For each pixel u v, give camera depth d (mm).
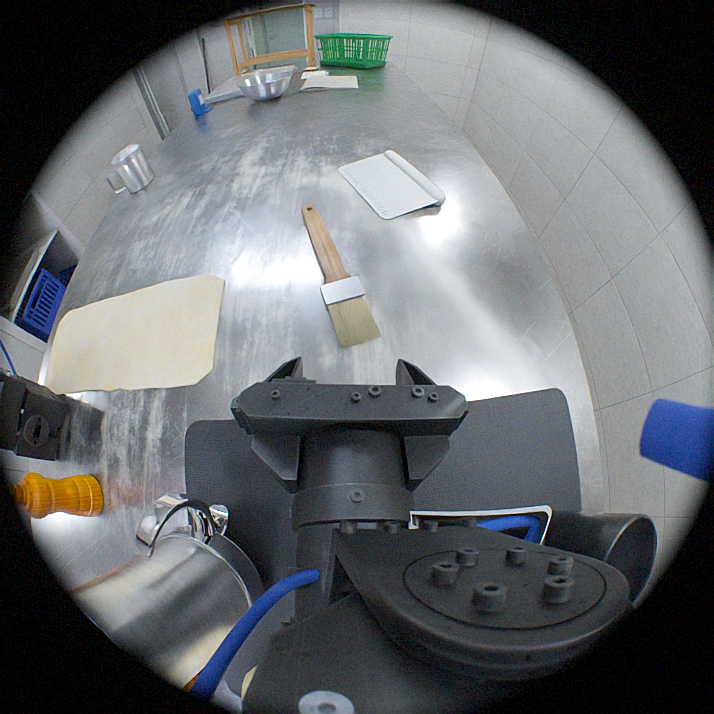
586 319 886
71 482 155
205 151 401
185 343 247
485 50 870
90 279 287
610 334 756
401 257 291
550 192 938
